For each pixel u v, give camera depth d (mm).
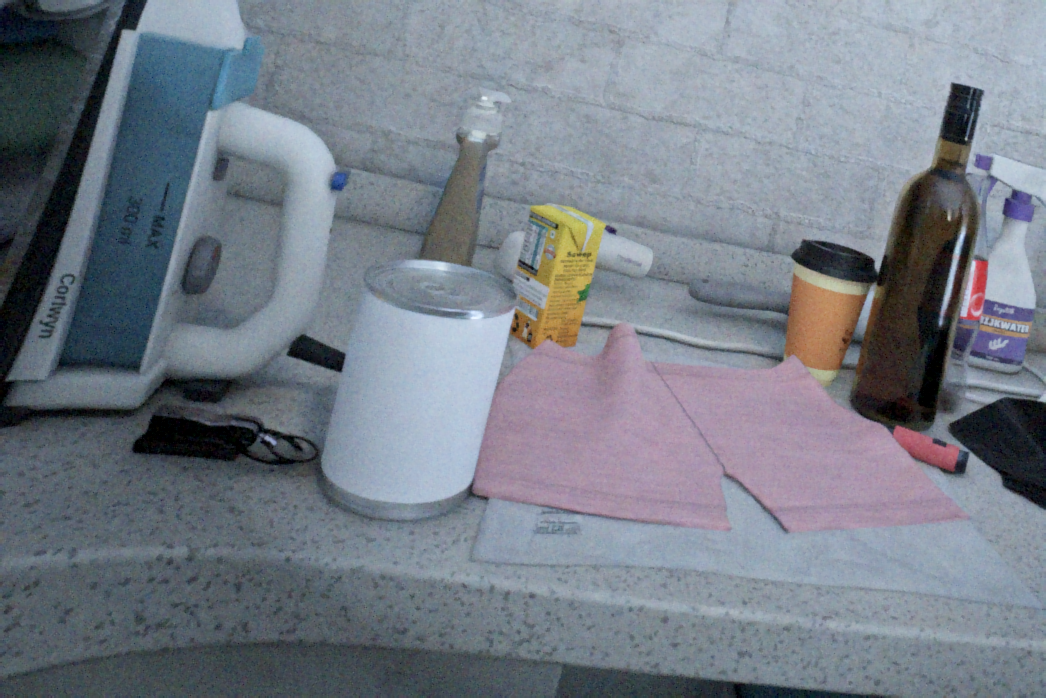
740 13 1058
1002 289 991
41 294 471
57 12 691
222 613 406
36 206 465
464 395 472
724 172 1055
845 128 1084
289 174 538
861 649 466
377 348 459
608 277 984
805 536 545
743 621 454
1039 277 1136
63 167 472
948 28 1110
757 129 1063
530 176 1012
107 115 474
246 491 450
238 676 435
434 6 990
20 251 462
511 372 669
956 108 779
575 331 755
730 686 960
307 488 465
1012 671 484
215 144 522
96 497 428
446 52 993
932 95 1106
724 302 921
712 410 690
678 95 1044
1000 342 987
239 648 435
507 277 844
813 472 627
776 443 660
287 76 961
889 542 562
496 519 481
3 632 393
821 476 624
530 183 1012
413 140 987
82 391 481
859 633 466
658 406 660
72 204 472
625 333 725
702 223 1051
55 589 395
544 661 435
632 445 596
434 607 424
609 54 1028
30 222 463
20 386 474
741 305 927
